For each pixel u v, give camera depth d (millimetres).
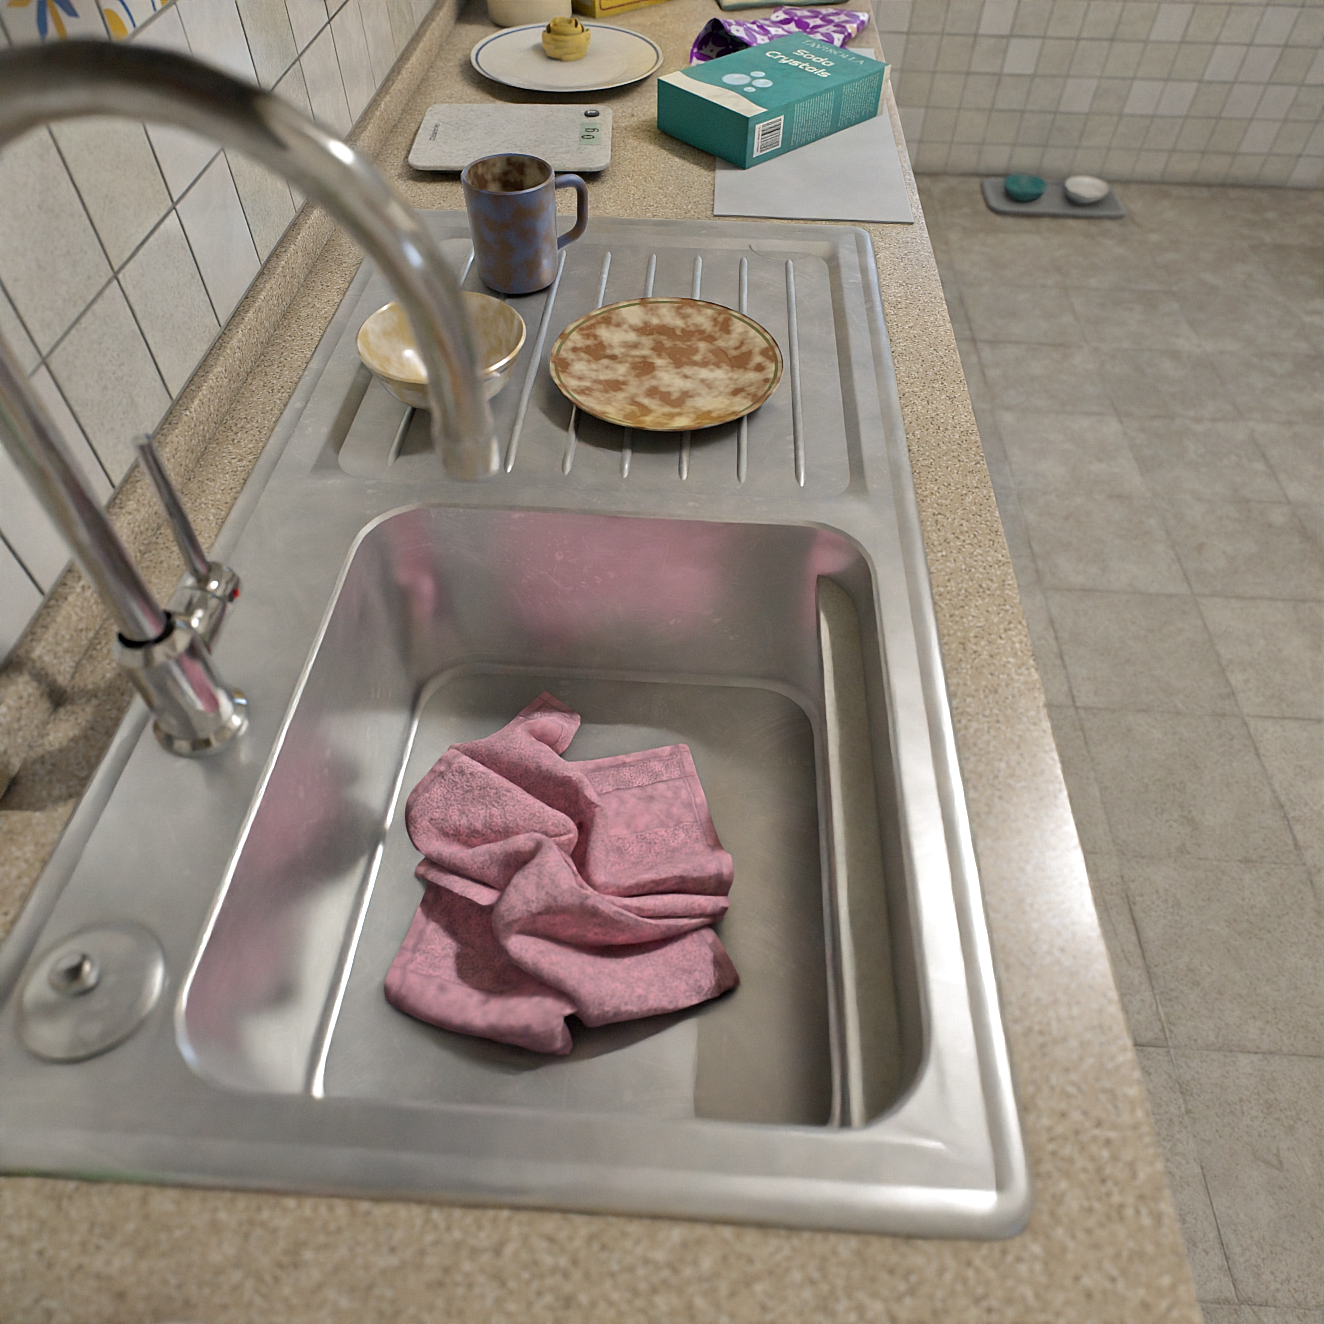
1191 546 1994
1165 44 2803
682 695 800
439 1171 412
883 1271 395
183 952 475
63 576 598
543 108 1123
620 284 907
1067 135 3007
